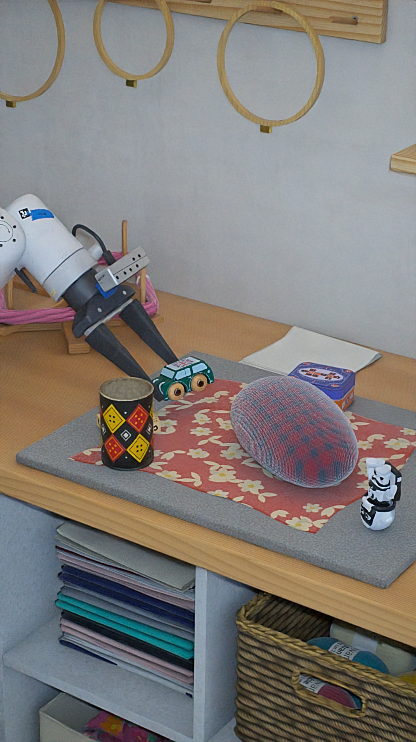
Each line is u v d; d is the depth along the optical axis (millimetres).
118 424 1874
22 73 2509
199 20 2280
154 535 1819
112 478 1883
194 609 2148
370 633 2234
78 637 2306
